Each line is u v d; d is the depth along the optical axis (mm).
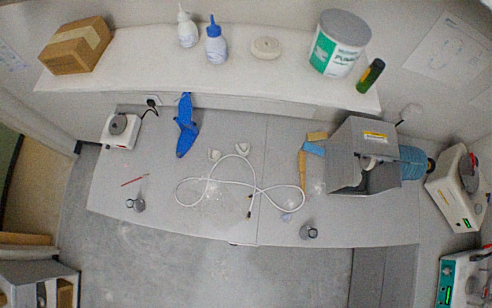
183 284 1502
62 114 1248
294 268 1556
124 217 842
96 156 1890
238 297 1472
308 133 958
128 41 522
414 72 572
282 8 477
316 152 931
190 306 1434
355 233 820
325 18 365
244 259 1588
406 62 542
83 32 414
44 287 1047
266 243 815
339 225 835
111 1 450
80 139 1812
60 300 1108
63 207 1687
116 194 877
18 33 470
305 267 1556
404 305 747
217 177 912
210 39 415
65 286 1215
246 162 936
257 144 966
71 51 393
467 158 706
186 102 822
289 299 1461
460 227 711
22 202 1668
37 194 1717
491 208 660
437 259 740
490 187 714
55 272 1164
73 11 455
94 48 465
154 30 534
